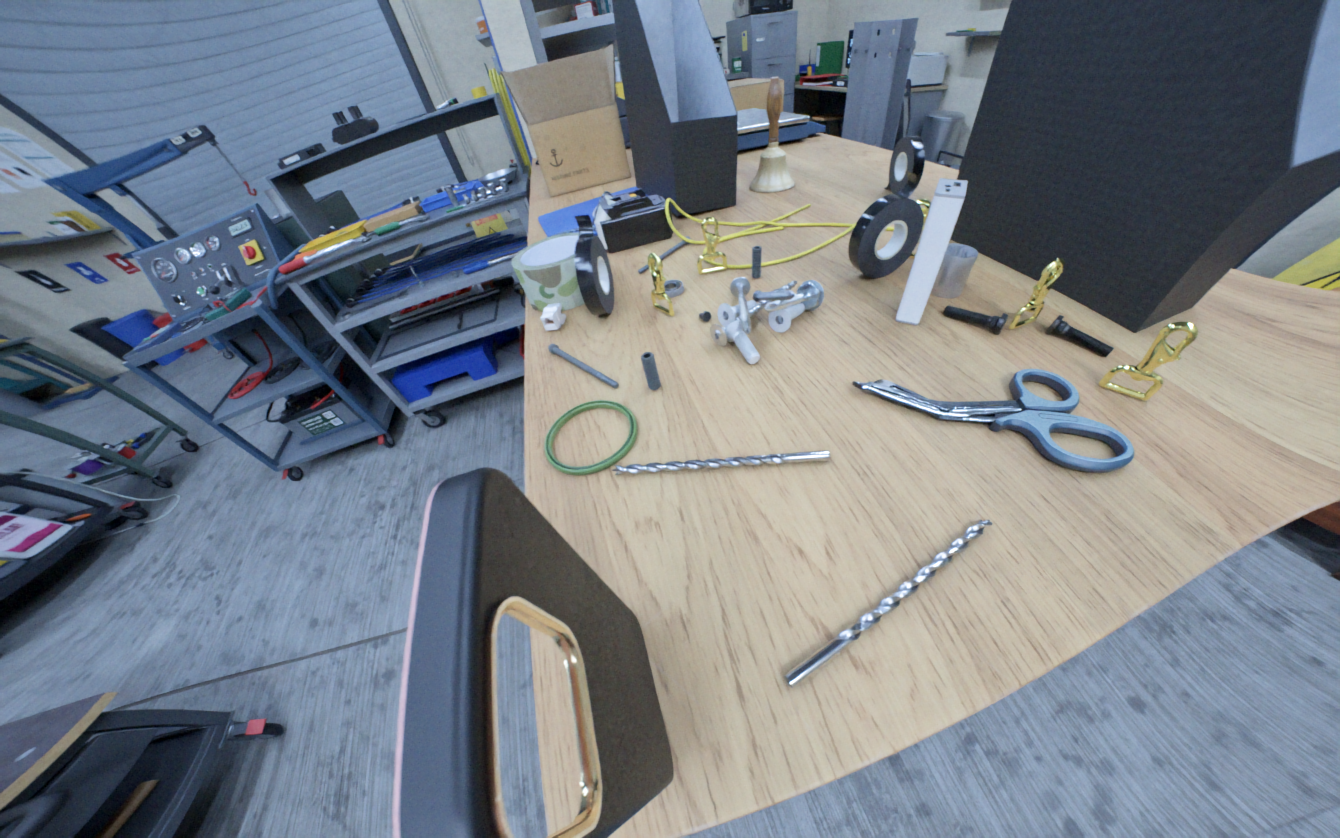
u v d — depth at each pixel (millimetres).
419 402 1595
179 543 1494
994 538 191
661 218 498
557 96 658
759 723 155
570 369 346
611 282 408
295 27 2267
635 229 499
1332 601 759
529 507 90
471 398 1852
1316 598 767
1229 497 177
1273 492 174
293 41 2312
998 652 156
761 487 235
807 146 802
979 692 148
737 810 136
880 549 198
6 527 1303
